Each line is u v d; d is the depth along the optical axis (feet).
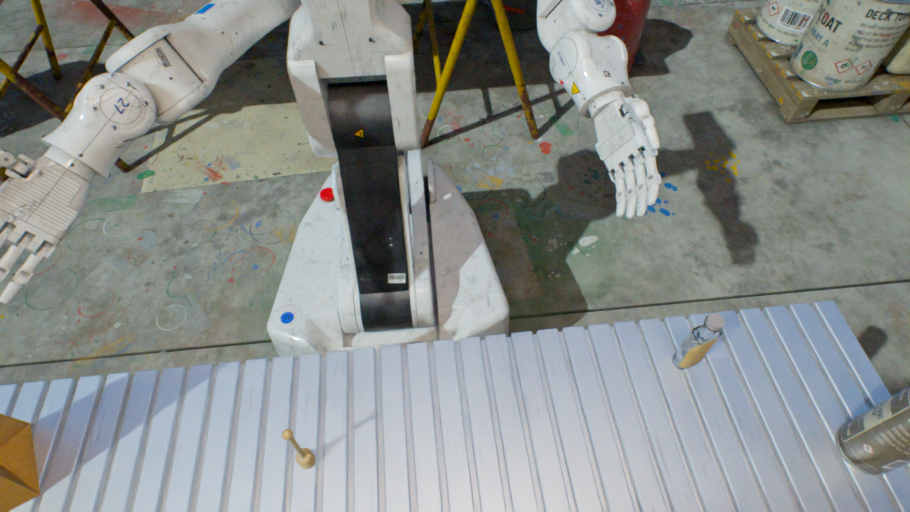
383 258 3.654
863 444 2.123
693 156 6.646
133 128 2.106
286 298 4.084
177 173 6.609
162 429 2.357
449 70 5.914
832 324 2.605
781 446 2.274
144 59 2.151
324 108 2.987
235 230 6.074
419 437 2.319
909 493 2.159
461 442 2.304
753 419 2.342
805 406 2.372
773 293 5.510
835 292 5.481
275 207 6.265
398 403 2.409
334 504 2.168
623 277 5.624
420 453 2.280
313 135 3.144
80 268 5.800
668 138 6.840
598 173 6.497
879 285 5.521
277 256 5.853
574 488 2.189
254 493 2.214
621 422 2.344
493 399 2.453
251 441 2.321
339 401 2.419
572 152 6.720
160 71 2.187
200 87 2.282
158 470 2.256
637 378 2.460
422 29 7.674
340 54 2.757
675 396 2.408
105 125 2.048
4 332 5.358
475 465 2.253
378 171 3.349
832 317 2.628
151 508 2.170
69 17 8.720
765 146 6.729
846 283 5.538
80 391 2.465
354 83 3.132
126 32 7.284
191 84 2.272
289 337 3.906
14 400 2.469
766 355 2.516
